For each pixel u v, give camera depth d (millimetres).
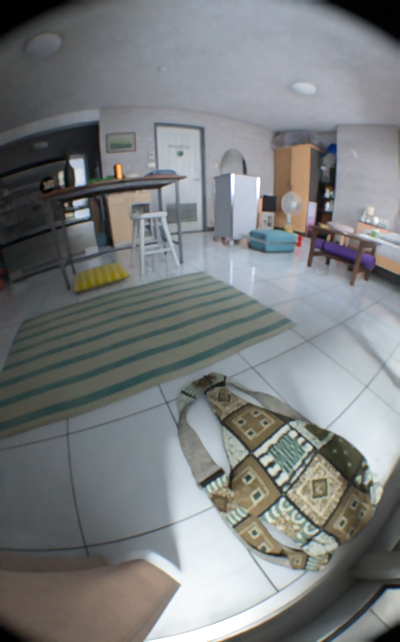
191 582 179
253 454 359
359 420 430
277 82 1107
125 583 104
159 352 715
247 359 677
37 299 1247
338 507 228
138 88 1312
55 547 194
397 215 1865
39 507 260
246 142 2783
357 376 565
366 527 196
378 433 380
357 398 492
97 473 363
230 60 821
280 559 194
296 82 1000
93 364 666
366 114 1074
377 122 1115
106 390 566
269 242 1904
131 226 2615
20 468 327
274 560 195
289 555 201
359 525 193
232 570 197
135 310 987
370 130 1338
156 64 871
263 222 3496
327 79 741
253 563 204
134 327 857
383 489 251
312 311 942
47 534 213
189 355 694
